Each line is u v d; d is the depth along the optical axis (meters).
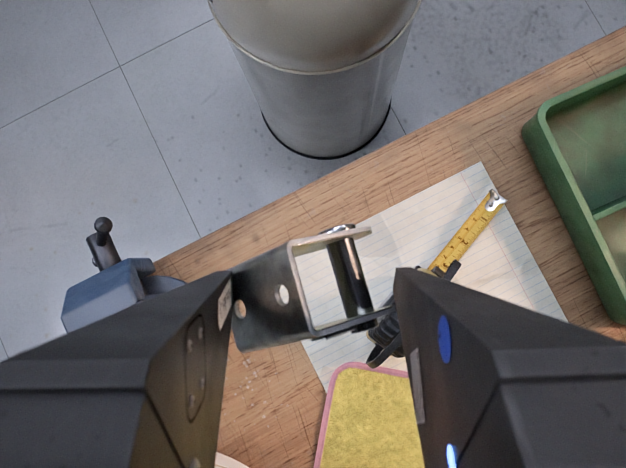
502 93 0.439
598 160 0.427
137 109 1.338
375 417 0.417
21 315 1.304
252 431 0.423
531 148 0.422
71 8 1.372
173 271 0.438
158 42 1.352
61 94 1.351
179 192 1.315
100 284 0.365
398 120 1.307
